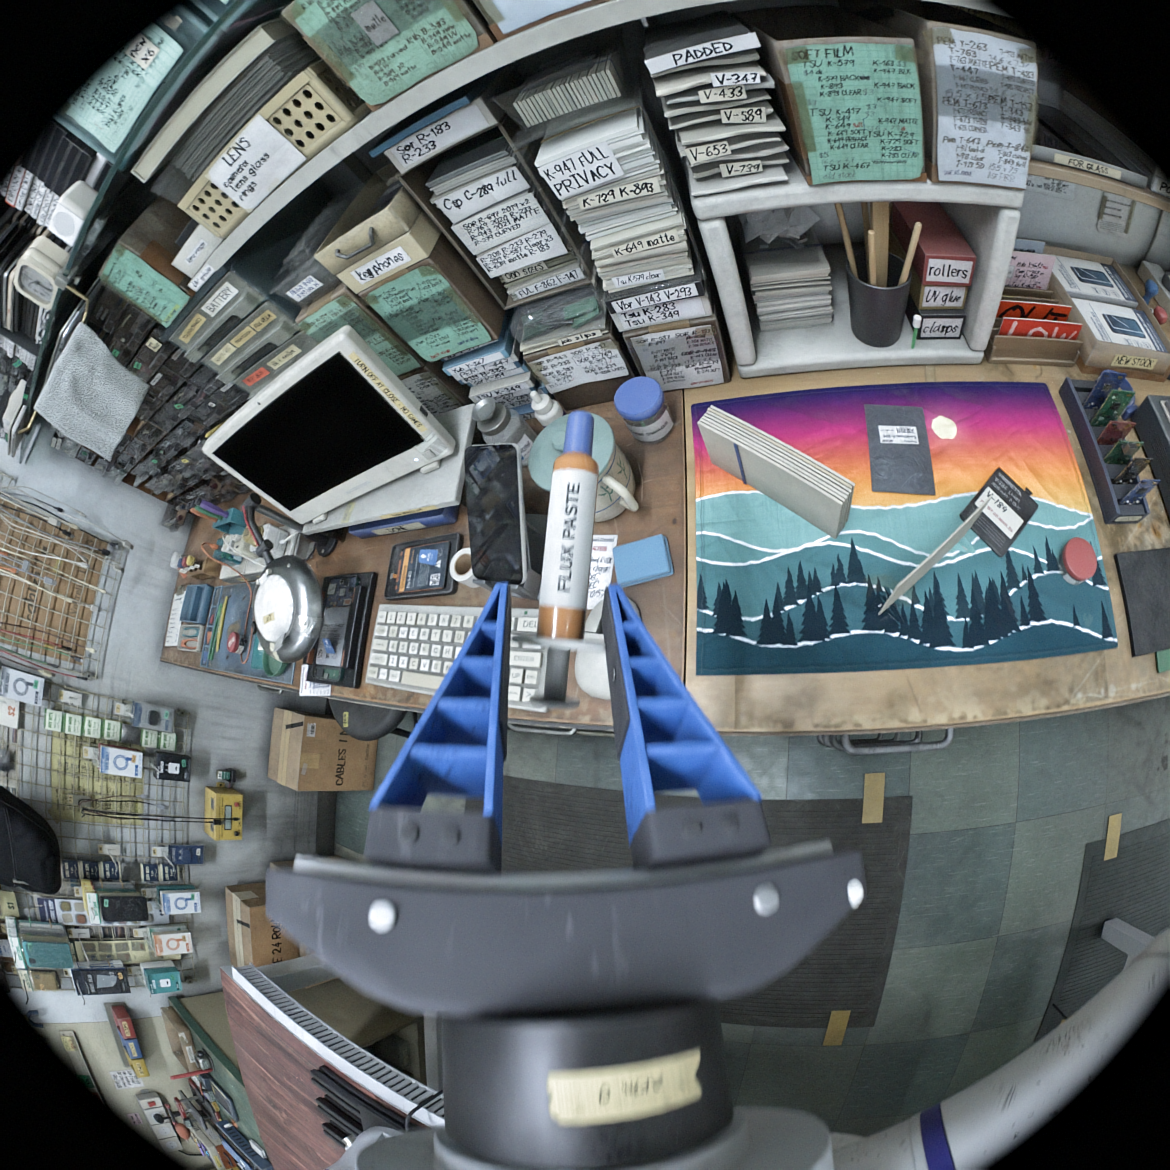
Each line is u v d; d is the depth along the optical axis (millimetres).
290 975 612
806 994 820
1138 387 296
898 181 243
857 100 185
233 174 240
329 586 689
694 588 482
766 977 70
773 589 448
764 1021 829
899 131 196
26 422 455
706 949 75
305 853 1377
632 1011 66
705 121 257
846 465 450
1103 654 282
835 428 466
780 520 464
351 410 477
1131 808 579
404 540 671
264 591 569
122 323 403
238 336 464
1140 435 284
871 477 433
